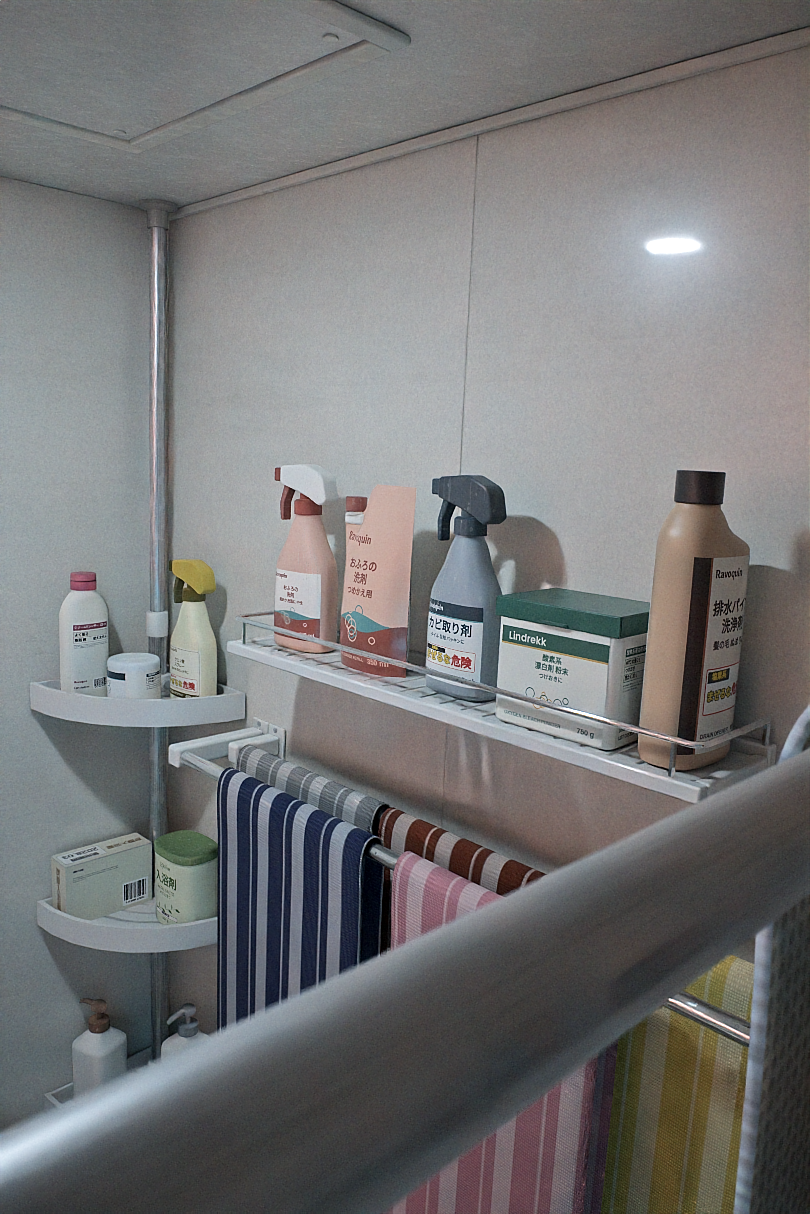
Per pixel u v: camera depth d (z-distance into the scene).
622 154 0.870
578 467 0.937
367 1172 0.092
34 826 1.441
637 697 0.824
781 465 0.788
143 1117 0.084
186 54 0.831
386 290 1.112
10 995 1.454
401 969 0.111
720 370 0.820
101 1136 0.082
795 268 0.765
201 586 1.356
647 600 0.894
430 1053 0.102
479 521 0.928
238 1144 0.085
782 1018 0.269
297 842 1.073
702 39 0.764
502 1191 0.884
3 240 1.278
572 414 0.937
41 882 1.463
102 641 1.405
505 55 0.815
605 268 0.894
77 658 1.377
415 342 1.085
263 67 0.854
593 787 0.959
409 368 1.096
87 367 1.391
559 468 0.954
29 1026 1.485
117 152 1.140
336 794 1.138
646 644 0.776
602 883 0.136
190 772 1.543
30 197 1.294
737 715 0.837
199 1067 0.091
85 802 1.497
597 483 0.923
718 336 0.819
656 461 0.874
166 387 1.485
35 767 1.428
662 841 0.151
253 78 0.881
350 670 1.063
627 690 0.809
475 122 0.977
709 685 0.754
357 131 1.031
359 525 1.077
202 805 1.525
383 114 0.974
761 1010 0.260
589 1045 0.121
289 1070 0.093
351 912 1.016
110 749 1.515
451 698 0.961
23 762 1.413
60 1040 1.528
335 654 1.145
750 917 0.152
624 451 0.898
